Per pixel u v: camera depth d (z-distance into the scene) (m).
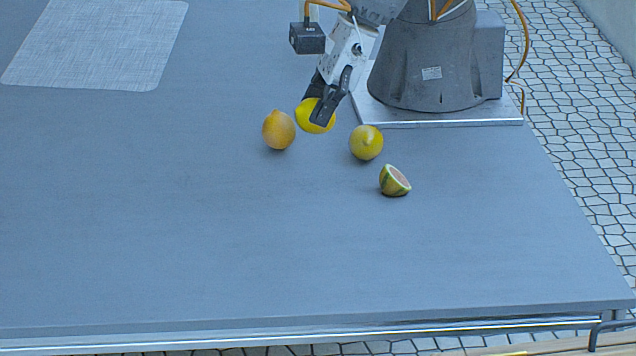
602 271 2.327
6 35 3.163
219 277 2.277
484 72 2.868
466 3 2.802
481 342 3.601
